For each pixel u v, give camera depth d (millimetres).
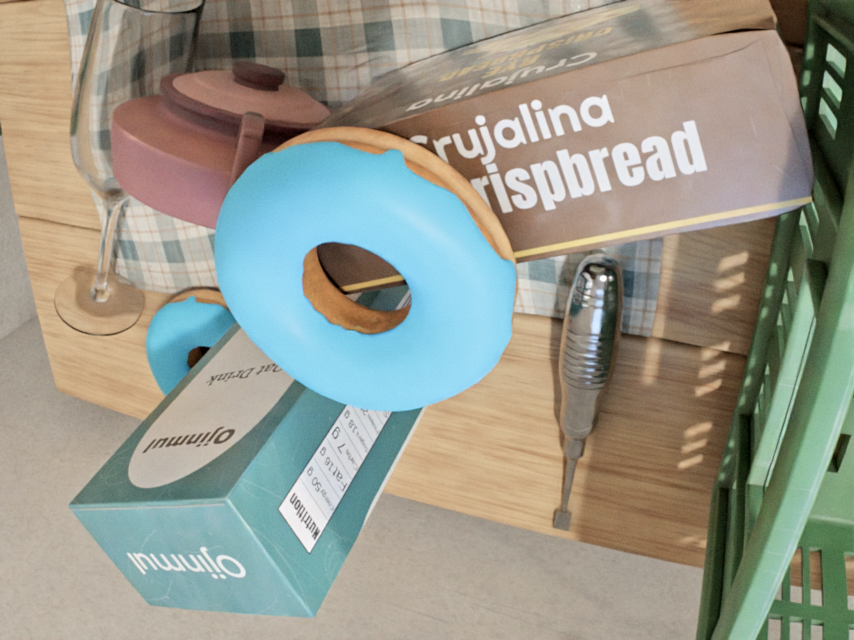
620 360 392
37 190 479
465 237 209
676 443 404
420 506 530
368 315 257
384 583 467
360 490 297
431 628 437
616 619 444
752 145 197
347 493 290
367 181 204
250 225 221
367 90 315
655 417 401
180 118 287
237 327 377
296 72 375
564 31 264
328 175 207
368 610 448
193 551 259
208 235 444
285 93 312
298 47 368
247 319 244
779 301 321
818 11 262
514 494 459
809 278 221
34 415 594
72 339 536
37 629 408
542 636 433
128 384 536
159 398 530
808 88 278
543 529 465
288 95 310
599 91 204
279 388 291
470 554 492
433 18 340
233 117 278
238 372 324
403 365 236
